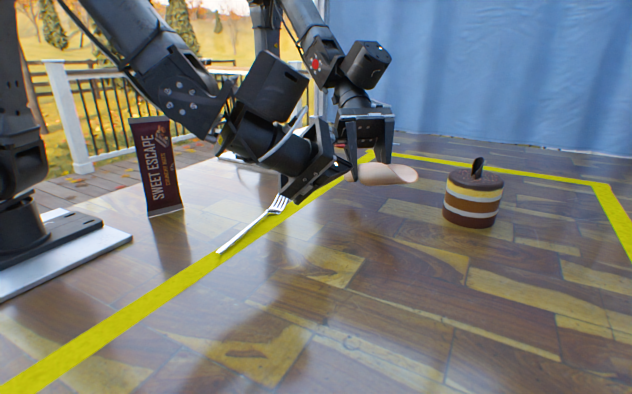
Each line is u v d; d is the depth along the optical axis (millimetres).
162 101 360
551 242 506
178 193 575
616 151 953
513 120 1045
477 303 379
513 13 954
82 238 480
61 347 315
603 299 389
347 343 324
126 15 336
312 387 281
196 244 486
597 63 909
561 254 476
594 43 898
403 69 1149
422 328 344
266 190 679
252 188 687
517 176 780
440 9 1029
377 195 663
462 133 1132
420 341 328
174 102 361
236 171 783
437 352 316
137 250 469
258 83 371
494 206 531
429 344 325
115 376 288
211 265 439
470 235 522
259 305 371
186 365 299
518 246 494
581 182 748
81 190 2885
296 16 666
